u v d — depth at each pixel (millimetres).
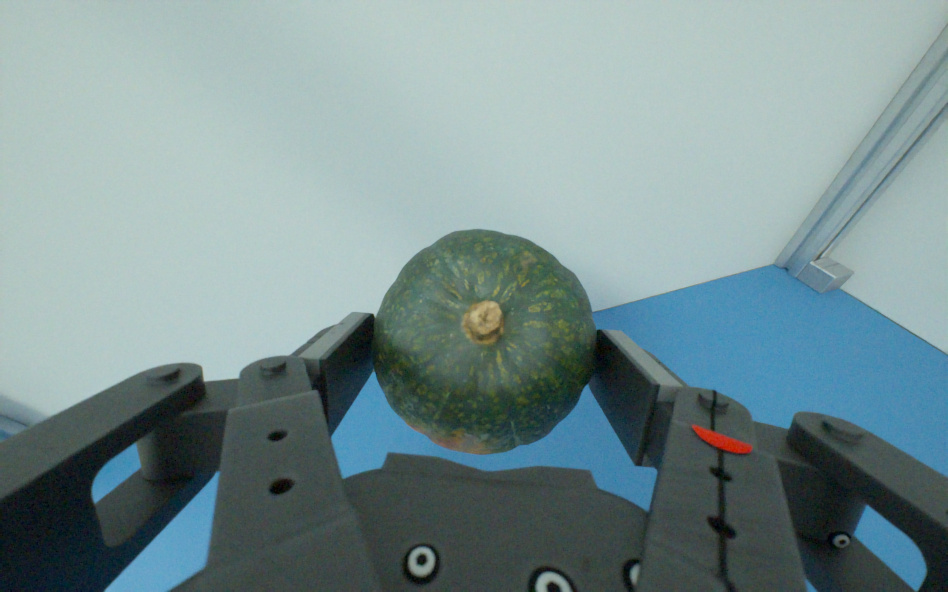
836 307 499
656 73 307
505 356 88
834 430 58
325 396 79
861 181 440
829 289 516
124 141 243
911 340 449
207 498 394
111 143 242
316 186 298
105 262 297
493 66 270
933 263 423
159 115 238
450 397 85
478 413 85
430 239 367
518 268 93
